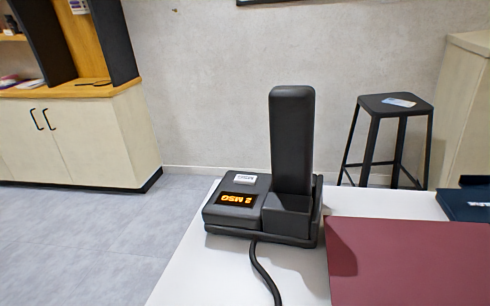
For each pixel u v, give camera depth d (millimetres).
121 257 1578
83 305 1345
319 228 371
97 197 2088
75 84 1829
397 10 1484
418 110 1327
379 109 1367
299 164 328
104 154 1900
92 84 1797
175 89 1947
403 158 1848
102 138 1840
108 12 1649
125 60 1805
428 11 1461
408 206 395
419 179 1815
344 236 326
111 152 1880
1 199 2164
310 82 1740
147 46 1847
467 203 369
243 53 1741
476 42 1243
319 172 2009
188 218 1808
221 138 2054
